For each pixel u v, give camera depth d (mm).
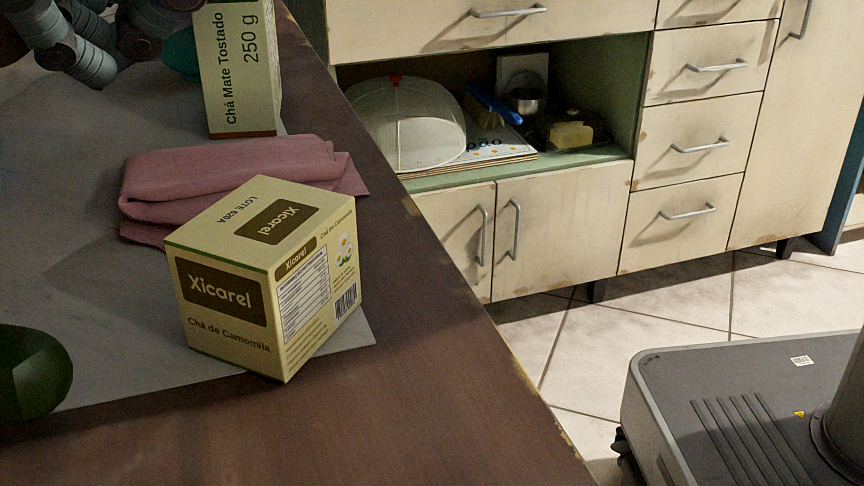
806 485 1007
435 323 403
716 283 1903
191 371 369
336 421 342
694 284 1900
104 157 578
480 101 1662
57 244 470
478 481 312
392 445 329
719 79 1541
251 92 585
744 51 1525
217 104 587
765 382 1186
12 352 308
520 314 1800
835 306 1816
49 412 325
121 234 467
